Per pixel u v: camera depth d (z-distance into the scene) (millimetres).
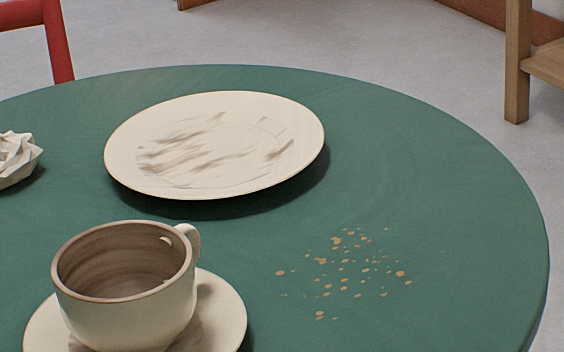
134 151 904
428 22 2982
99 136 957
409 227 799
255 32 3003
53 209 857
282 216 824
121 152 898
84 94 1032
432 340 687
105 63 2902
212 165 887
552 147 2352
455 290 730
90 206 857
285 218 822
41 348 684
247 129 935
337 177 867
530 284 729
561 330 1821
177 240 687
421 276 747
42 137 964
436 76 2689
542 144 2366
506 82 2421
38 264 792
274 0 3199
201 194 831
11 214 855
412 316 710
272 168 870
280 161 878
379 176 864
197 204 848
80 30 3119
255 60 2843
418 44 2860
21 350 707
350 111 962
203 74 1050
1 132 979
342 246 785
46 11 1531
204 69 1059
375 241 787
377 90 993
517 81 2391
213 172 877
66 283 682
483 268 749
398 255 770
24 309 746
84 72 2864
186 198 820
